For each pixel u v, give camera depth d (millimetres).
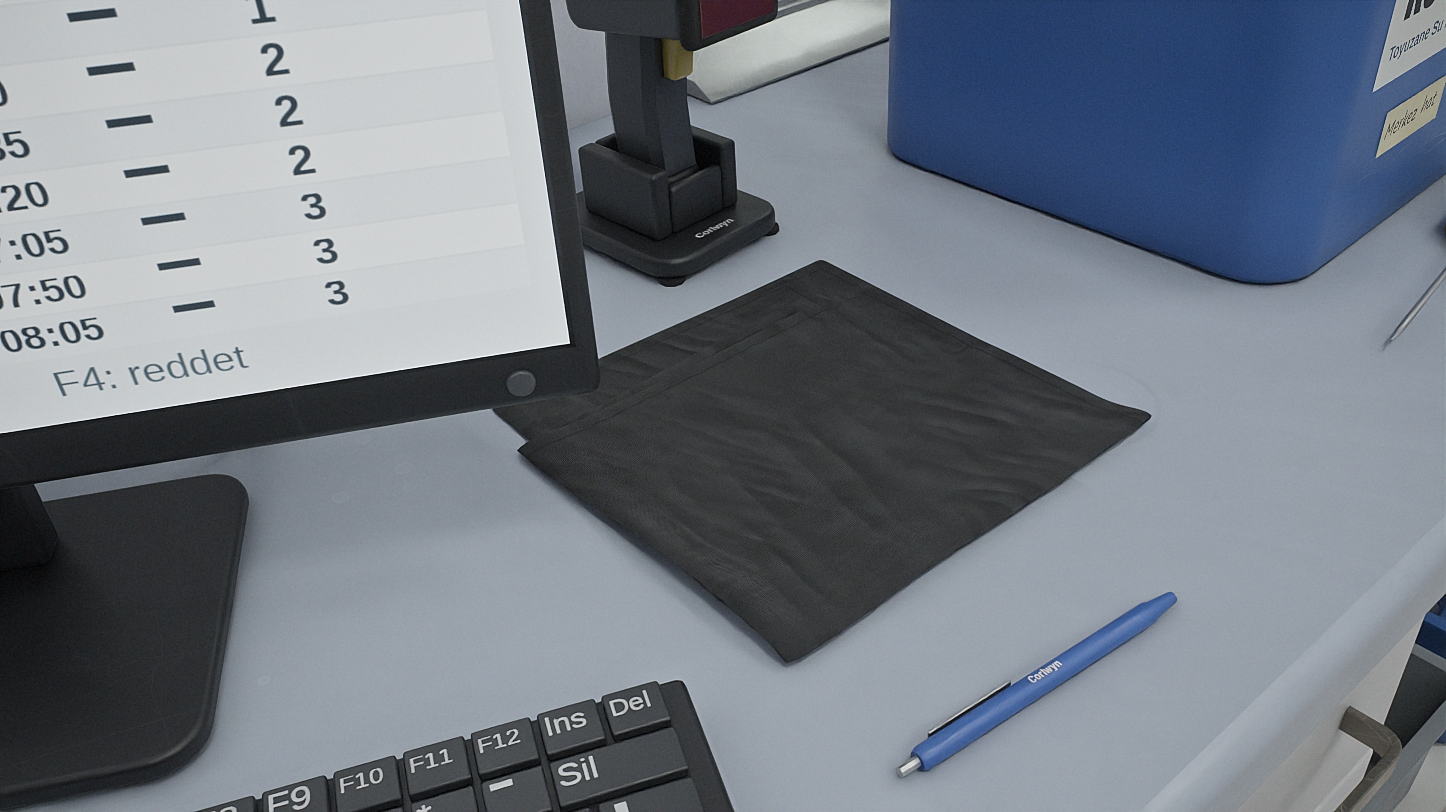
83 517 542
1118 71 675
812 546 515
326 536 543
